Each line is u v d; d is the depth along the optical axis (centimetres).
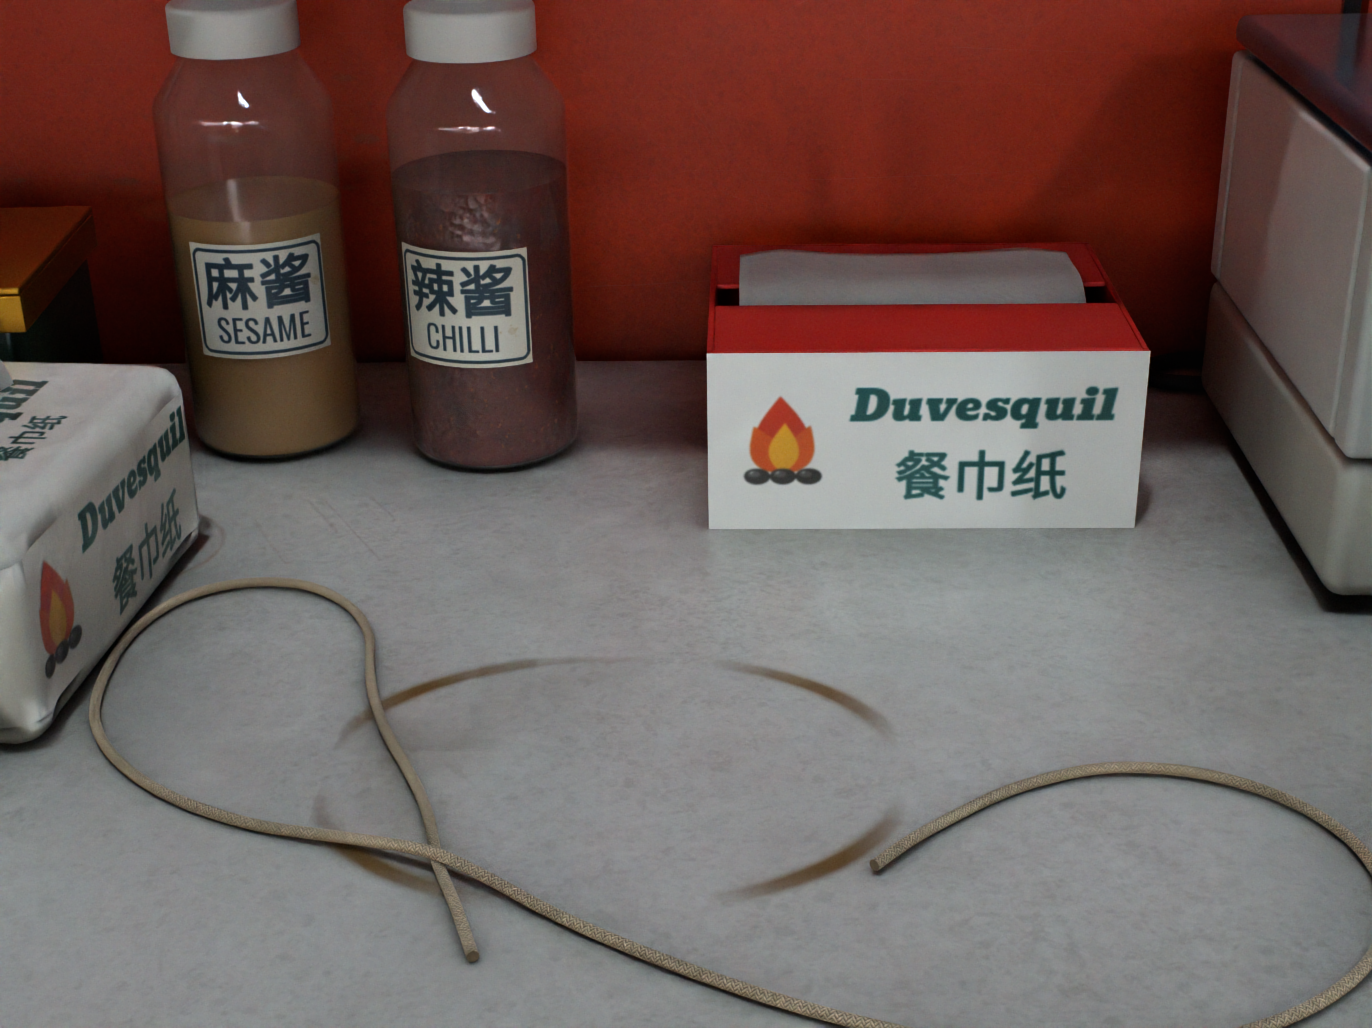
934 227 74.0
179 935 42.2
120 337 76.9
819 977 40.5
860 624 54.9
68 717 50.8
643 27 71.1
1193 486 63.3
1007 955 41.1
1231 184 64.6
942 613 55.4
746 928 42.1
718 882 43.7
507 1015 39.6
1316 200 55.0
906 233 74.2
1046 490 60.0
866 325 60.4
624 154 73.1
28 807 46.9
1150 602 55.8
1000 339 59.0
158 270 75.6
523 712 50.7
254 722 50.4
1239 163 63.5
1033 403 58.7
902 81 71.7
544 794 47.1
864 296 63.7
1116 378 58.3
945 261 66.2
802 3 70.5
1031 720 49.9
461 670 52.8
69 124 73.2
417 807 46.7
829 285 64.1
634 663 53.0
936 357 58.2
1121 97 71.7
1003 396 58.7
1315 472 55.1
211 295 63.6
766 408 59.0
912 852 44.6
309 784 47.7
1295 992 39.8
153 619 55.6
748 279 64.6
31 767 48.6
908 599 56.2
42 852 45.2
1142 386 58.4
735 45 71.3
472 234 61.3
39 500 49.3
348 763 48.5
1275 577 57.1
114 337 76.9
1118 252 74.3
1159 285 74.8
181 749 49.3
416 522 61.7
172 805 46.9
